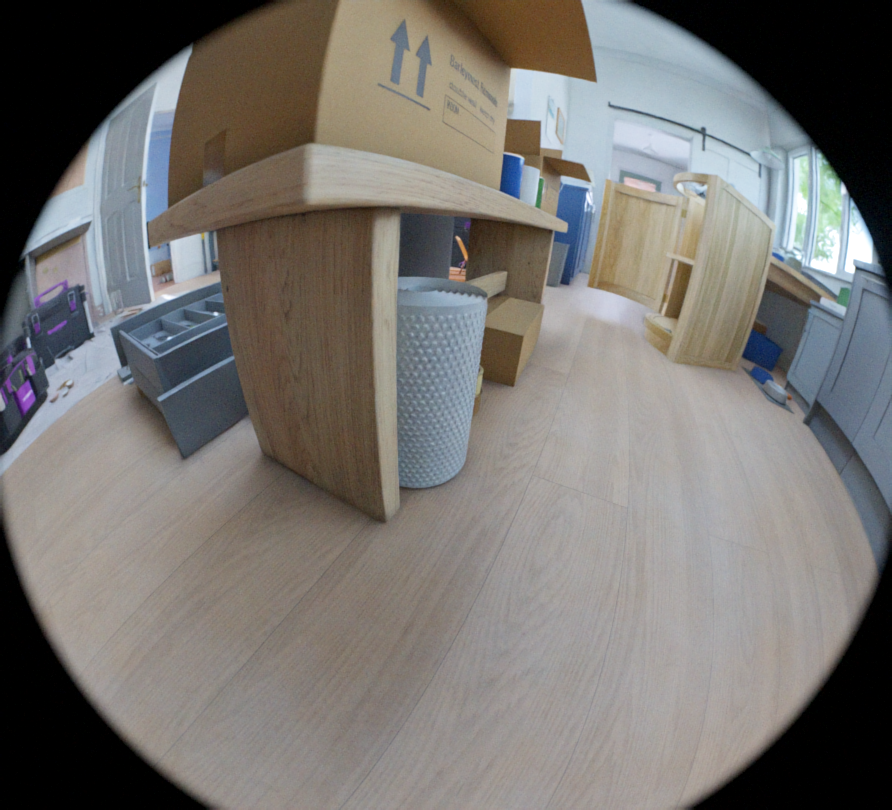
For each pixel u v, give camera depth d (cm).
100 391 66.5
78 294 89.4
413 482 50.9
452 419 46.3
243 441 57.2
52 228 64.0
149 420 58.4
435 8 11.4
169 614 26.5
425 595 37.3
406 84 16.8
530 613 35.8
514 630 33.8
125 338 53.2
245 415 63.3
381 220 23.8
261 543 39.9
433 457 48.9
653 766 15.1
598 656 30.1
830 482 55.8
